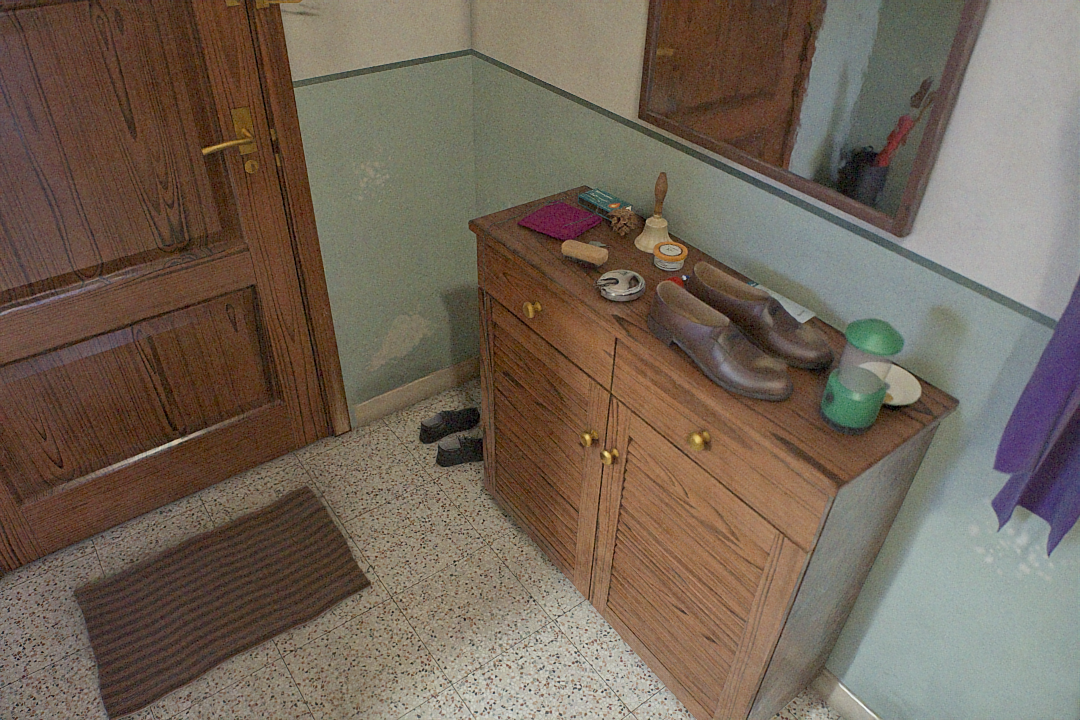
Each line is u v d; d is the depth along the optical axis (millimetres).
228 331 2023
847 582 1431
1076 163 968
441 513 2199
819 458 1108
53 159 1563
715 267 1532
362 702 1743
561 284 1466
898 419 1180
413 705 1741
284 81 1759
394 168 2073
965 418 1232
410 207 2170
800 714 1744
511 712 1734
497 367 1846
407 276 2291
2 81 1439
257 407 2216
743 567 1331
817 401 1209
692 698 1637
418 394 2562
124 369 1898
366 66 1875
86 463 1964
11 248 1600
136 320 1850
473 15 1961
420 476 2311
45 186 1580
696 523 1404
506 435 1952
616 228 1611
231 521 2137
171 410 2039
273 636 1859
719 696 1550
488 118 2079
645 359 1341
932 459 1311
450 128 2115
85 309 1760
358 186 2035
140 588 1958
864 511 1246
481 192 2254
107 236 1710
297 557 2053
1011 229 1066
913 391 1207
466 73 2055
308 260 2043
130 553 2052
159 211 1753
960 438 1252
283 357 2169
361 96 1908
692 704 1647
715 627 1471
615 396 1470
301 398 2284
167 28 1568
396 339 2391
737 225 1488
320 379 2292
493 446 2026
